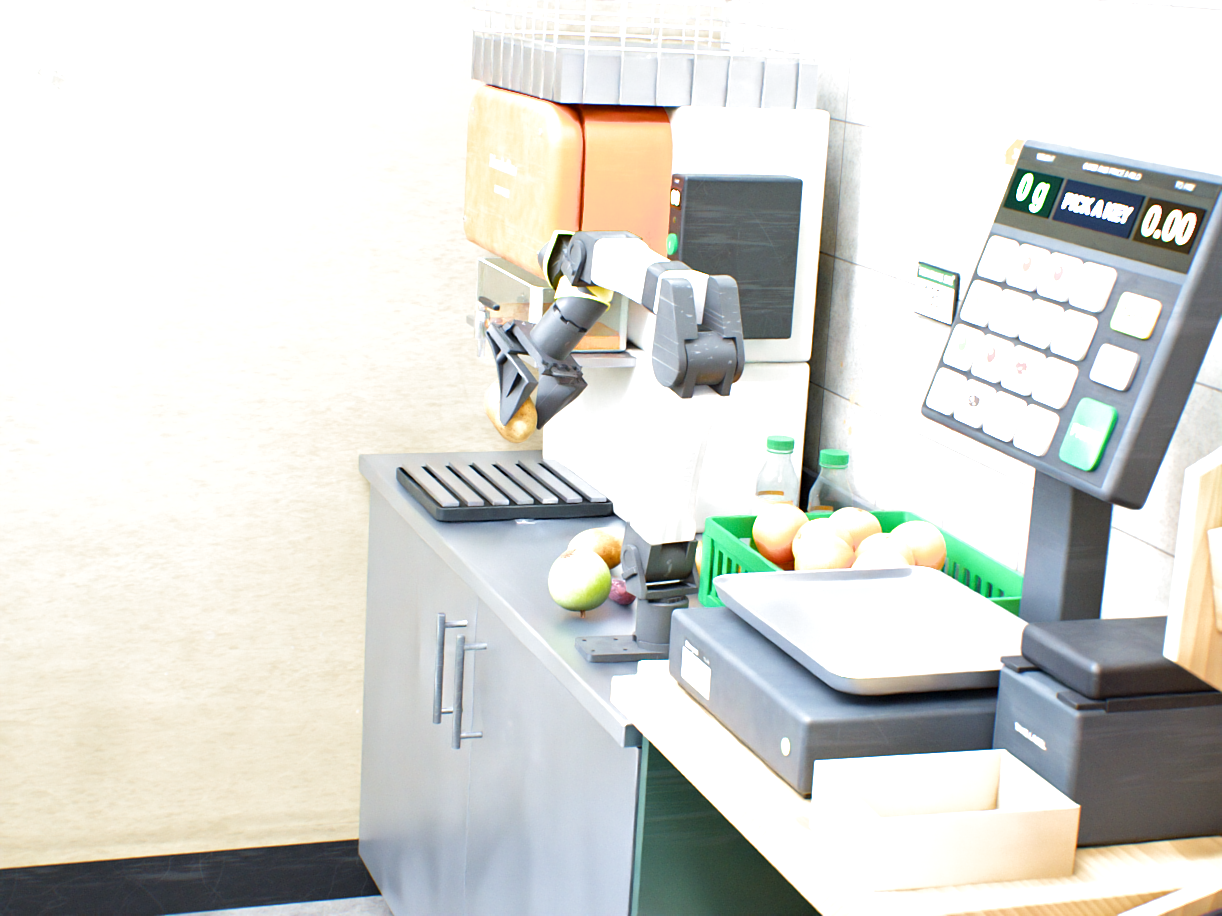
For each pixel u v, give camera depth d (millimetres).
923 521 2868
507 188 3180
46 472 3417
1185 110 2385
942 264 2916
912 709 2047
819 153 3094
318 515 3580
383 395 3567
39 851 3563
